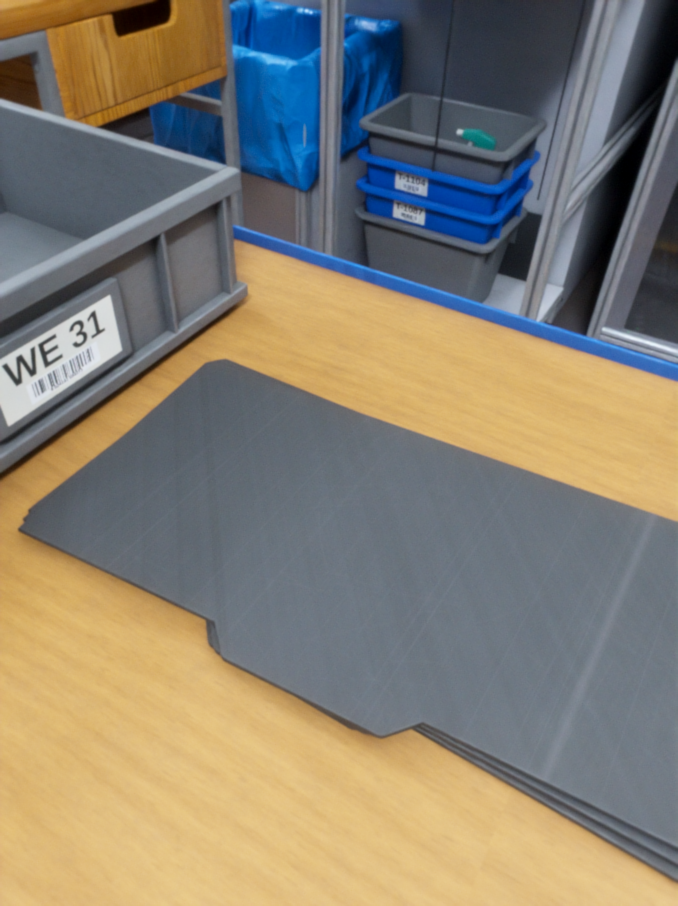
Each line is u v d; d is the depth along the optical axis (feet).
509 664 1.206
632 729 1.131
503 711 1.144
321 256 2.244
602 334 7.039
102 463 1.527
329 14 5.188
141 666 1.224
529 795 1.082
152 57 4.169
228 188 1.800
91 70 3.839
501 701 1.156
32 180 2.204
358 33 6.010
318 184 6.343
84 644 1.252
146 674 1.214
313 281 2.197
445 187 5.780
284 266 2.259
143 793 1.073
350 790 1.085
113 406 1.727
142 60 4.113
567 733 1.121
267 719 1.162
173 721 1.155
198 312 1.913
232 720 1.159
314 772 1.103
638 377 1.884
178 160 1.856
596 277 8.303
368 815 1.060
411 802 1.076
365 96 6.312
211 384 1.740
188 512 1.432
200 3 4.347
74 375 1.585
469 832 1.048
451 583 1.324
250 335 1.970
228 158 5.188
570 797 1.060
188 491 1.474
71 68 3.730
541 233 5.261
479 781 1.102
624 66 5.857
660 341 6.827
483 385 1.838
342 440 1.606
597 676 1.195
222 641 1.219
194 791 1.077
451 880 1.002
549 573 1.349
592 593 1.319
